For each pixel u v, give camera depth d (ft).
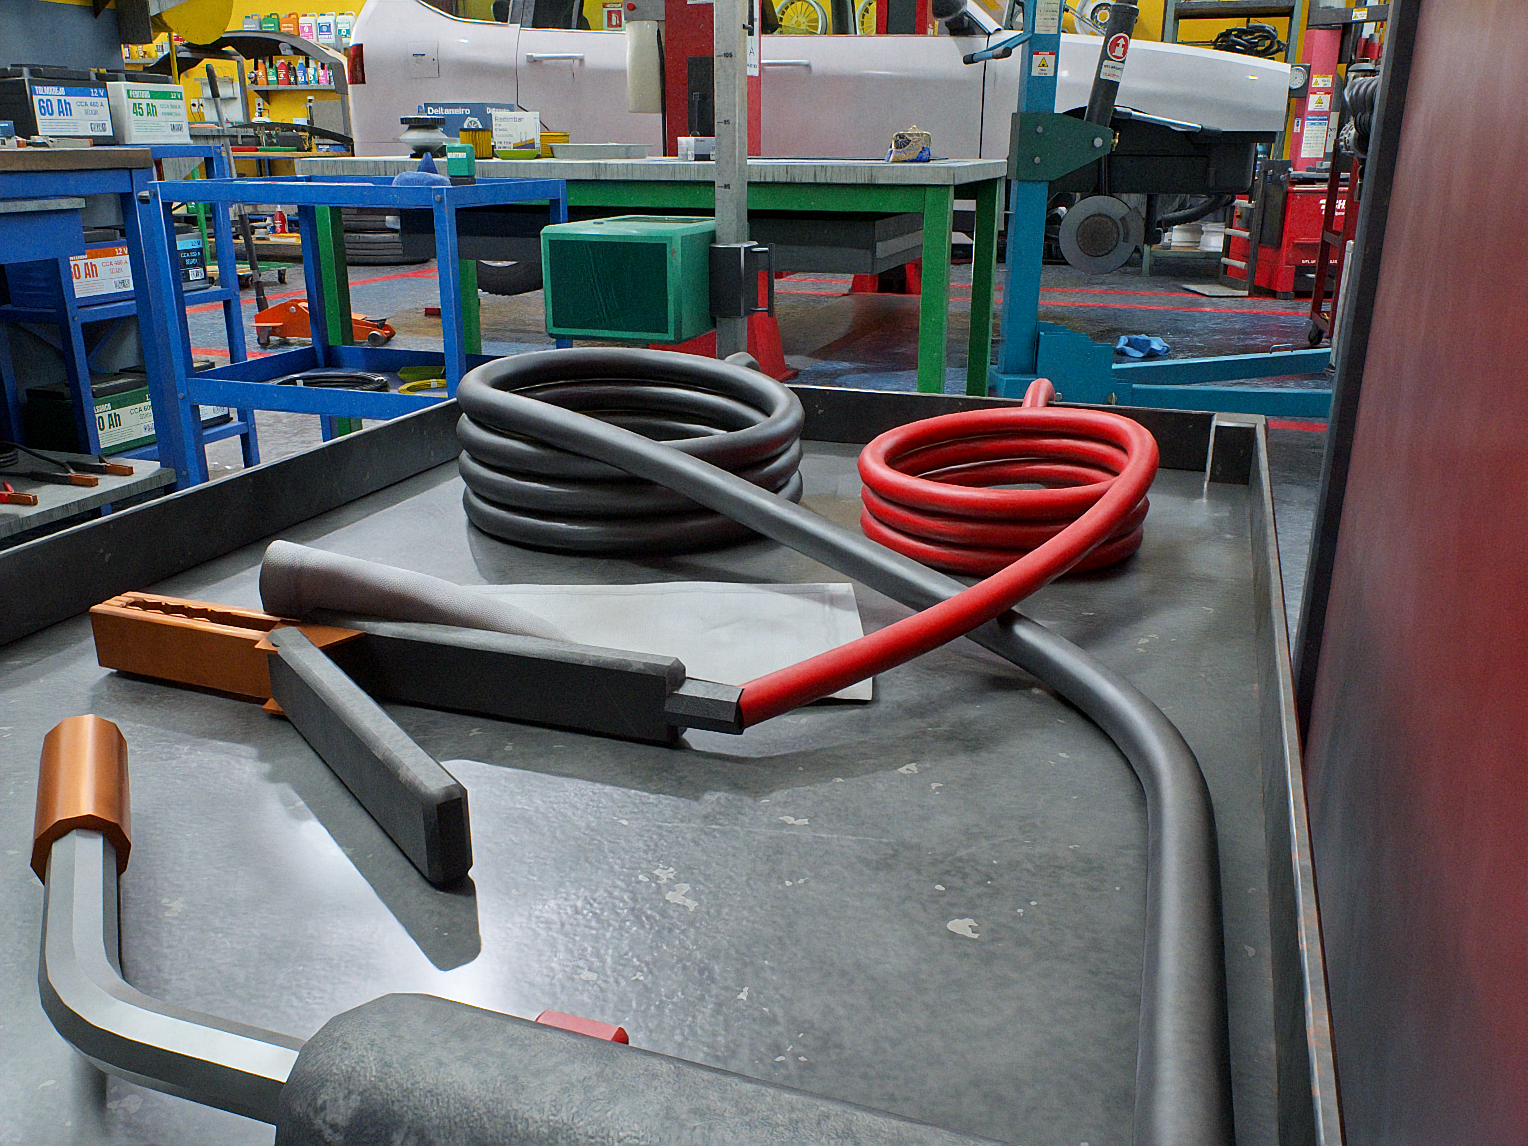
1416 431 1.542
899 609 1.502
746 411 2.002
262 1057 0.661
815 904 0.926
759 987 0.836
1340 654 2.002
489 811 1.052
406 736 1.005
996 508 1.562
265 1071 0.655
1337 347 14.964
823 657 1.179
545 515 1.699
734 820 1.039
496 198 7.256
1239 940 0.886
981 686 1.293
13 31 10.580
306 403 7.475
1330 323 17.996
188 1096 0.675
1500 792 0.980
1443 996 1.085
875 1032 0.794
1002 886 0.949
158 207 7.392
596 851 0.994
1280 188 25.092
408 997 0.648
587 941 0.883
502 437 1.704
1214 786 1.095
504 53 18.790
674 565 1.654
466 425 1.784
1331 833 1.874
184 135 11.328
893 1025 0.800
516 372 1.949
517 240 8.942
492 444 1.706
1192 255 29.104
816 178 7.801
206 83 41.402
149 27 11.476
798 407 1.859
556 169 8.337
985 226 9.289
